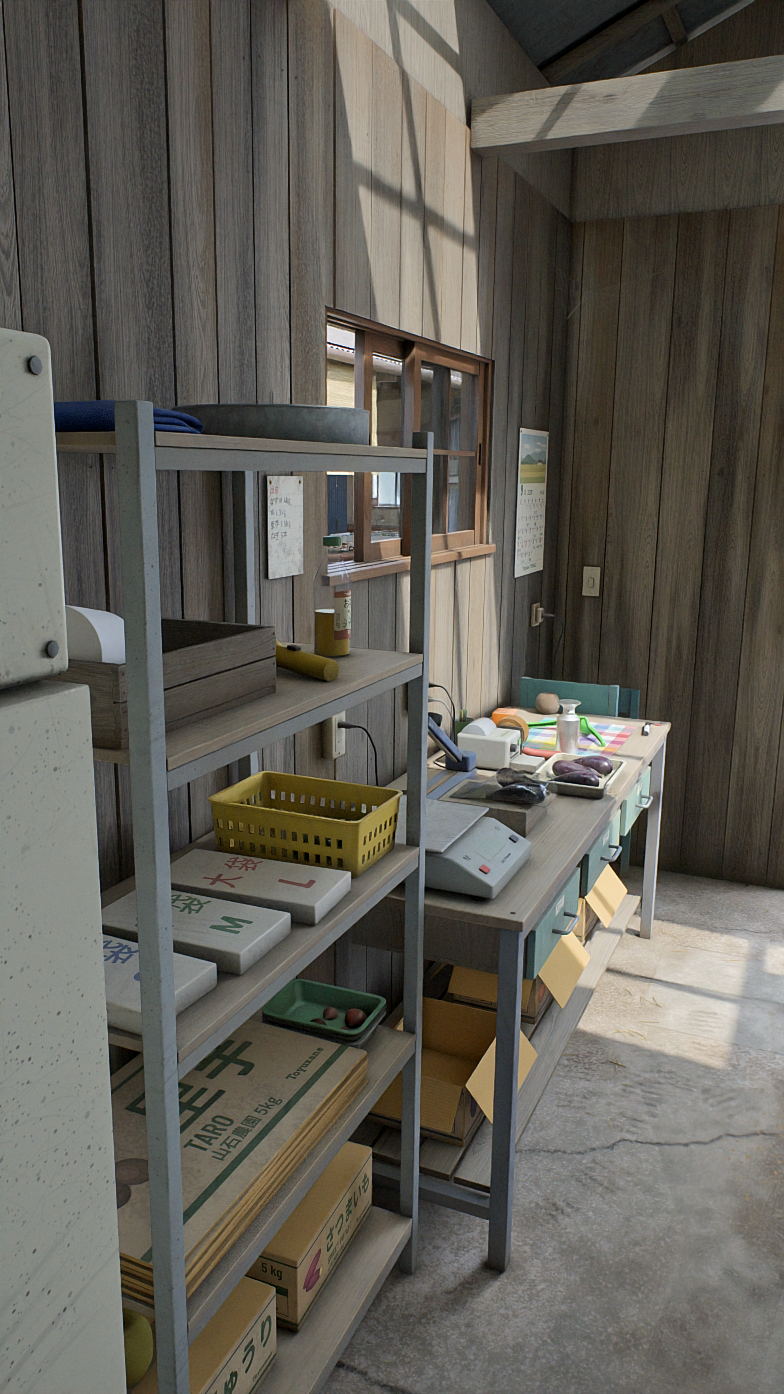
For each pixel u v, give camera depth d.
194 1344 1.621
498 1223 2.137
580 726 3.354
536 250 3.622
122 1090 1.717
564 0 3.259
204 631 1.534
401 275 2.608
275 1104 1.683
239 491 1.948
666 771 4.274
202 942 1.456
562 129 2.831
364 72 2.319
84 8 1.503
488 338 3.255
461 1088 2.272
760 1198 2.383
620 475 4.114
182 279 1.780
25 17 1.407
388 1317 2.037
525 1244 2.234
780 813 4.118
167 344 1.762
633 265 3.941
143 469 1.073
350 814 1.959
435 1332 2.003
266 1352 1.728
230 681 1.400
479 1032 2.615
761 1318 2.043
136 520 1.079
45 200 1.474
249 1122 1.636
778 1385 1.893
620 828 2.983
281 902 1.604
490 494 3.423
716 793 4.207
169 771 1.172
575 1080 2.840
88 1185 0.543
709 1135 2.609
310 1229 1.870
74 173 1.523
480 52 2.980
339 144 2.245
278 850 1.817
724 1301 2.084
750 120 2.683
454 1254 2.203
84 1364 0.555
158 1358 1.317
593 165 3.943
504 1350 1.963
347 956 2.711
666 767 4.270
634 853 4.396
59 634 0.496
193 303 1.816
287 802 2.013
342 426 1.581
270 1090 1.721
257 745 1.348
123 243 1.633
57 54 1.468
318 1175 1.662
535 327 3.700
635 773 2.993
